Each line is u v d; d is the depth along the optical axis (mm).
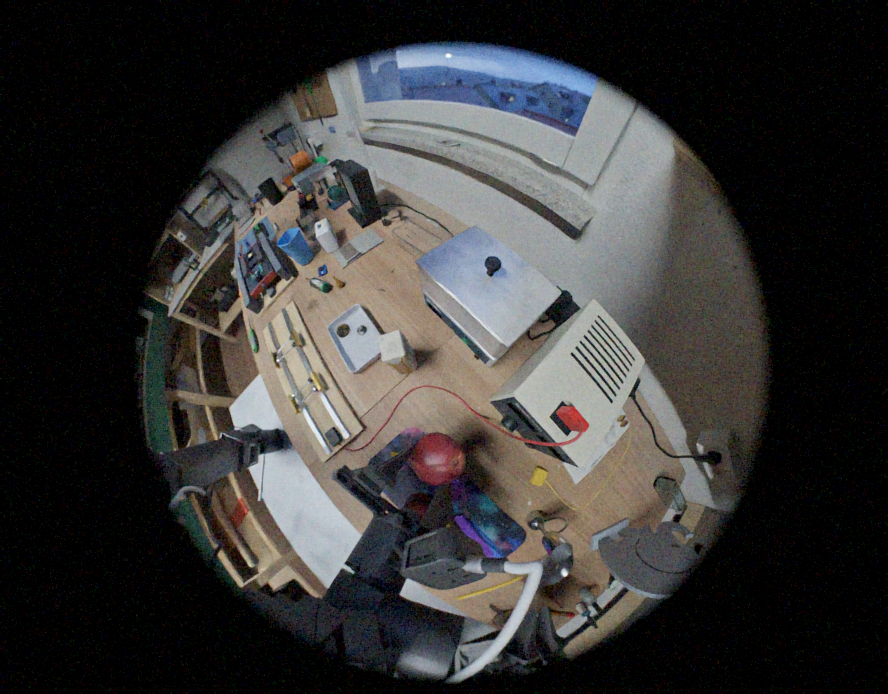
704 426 209
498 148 256
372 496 151
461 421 338
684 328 190
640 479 300
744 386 107
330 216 480
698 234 100
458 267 264
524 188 245
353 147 458
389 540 121
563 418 183
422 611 73
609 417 196
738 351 108
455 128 261
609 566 177
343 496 296
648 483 296
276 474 334
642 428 332
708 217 74
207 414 708
